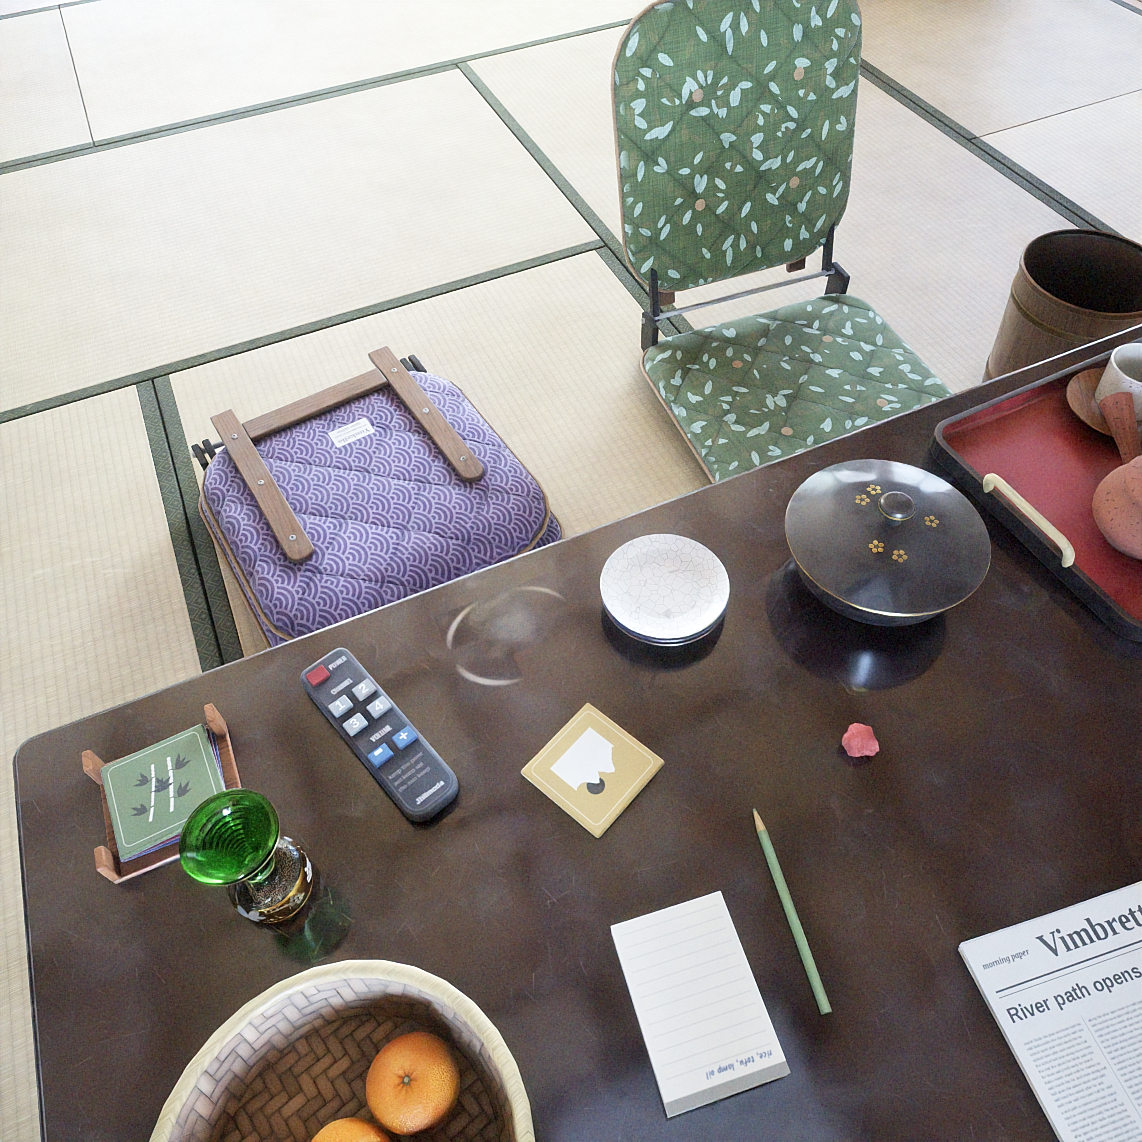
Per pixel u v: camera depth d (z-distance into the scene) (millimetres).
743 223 1540
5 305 1818
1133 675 852
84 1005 702
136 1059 678
